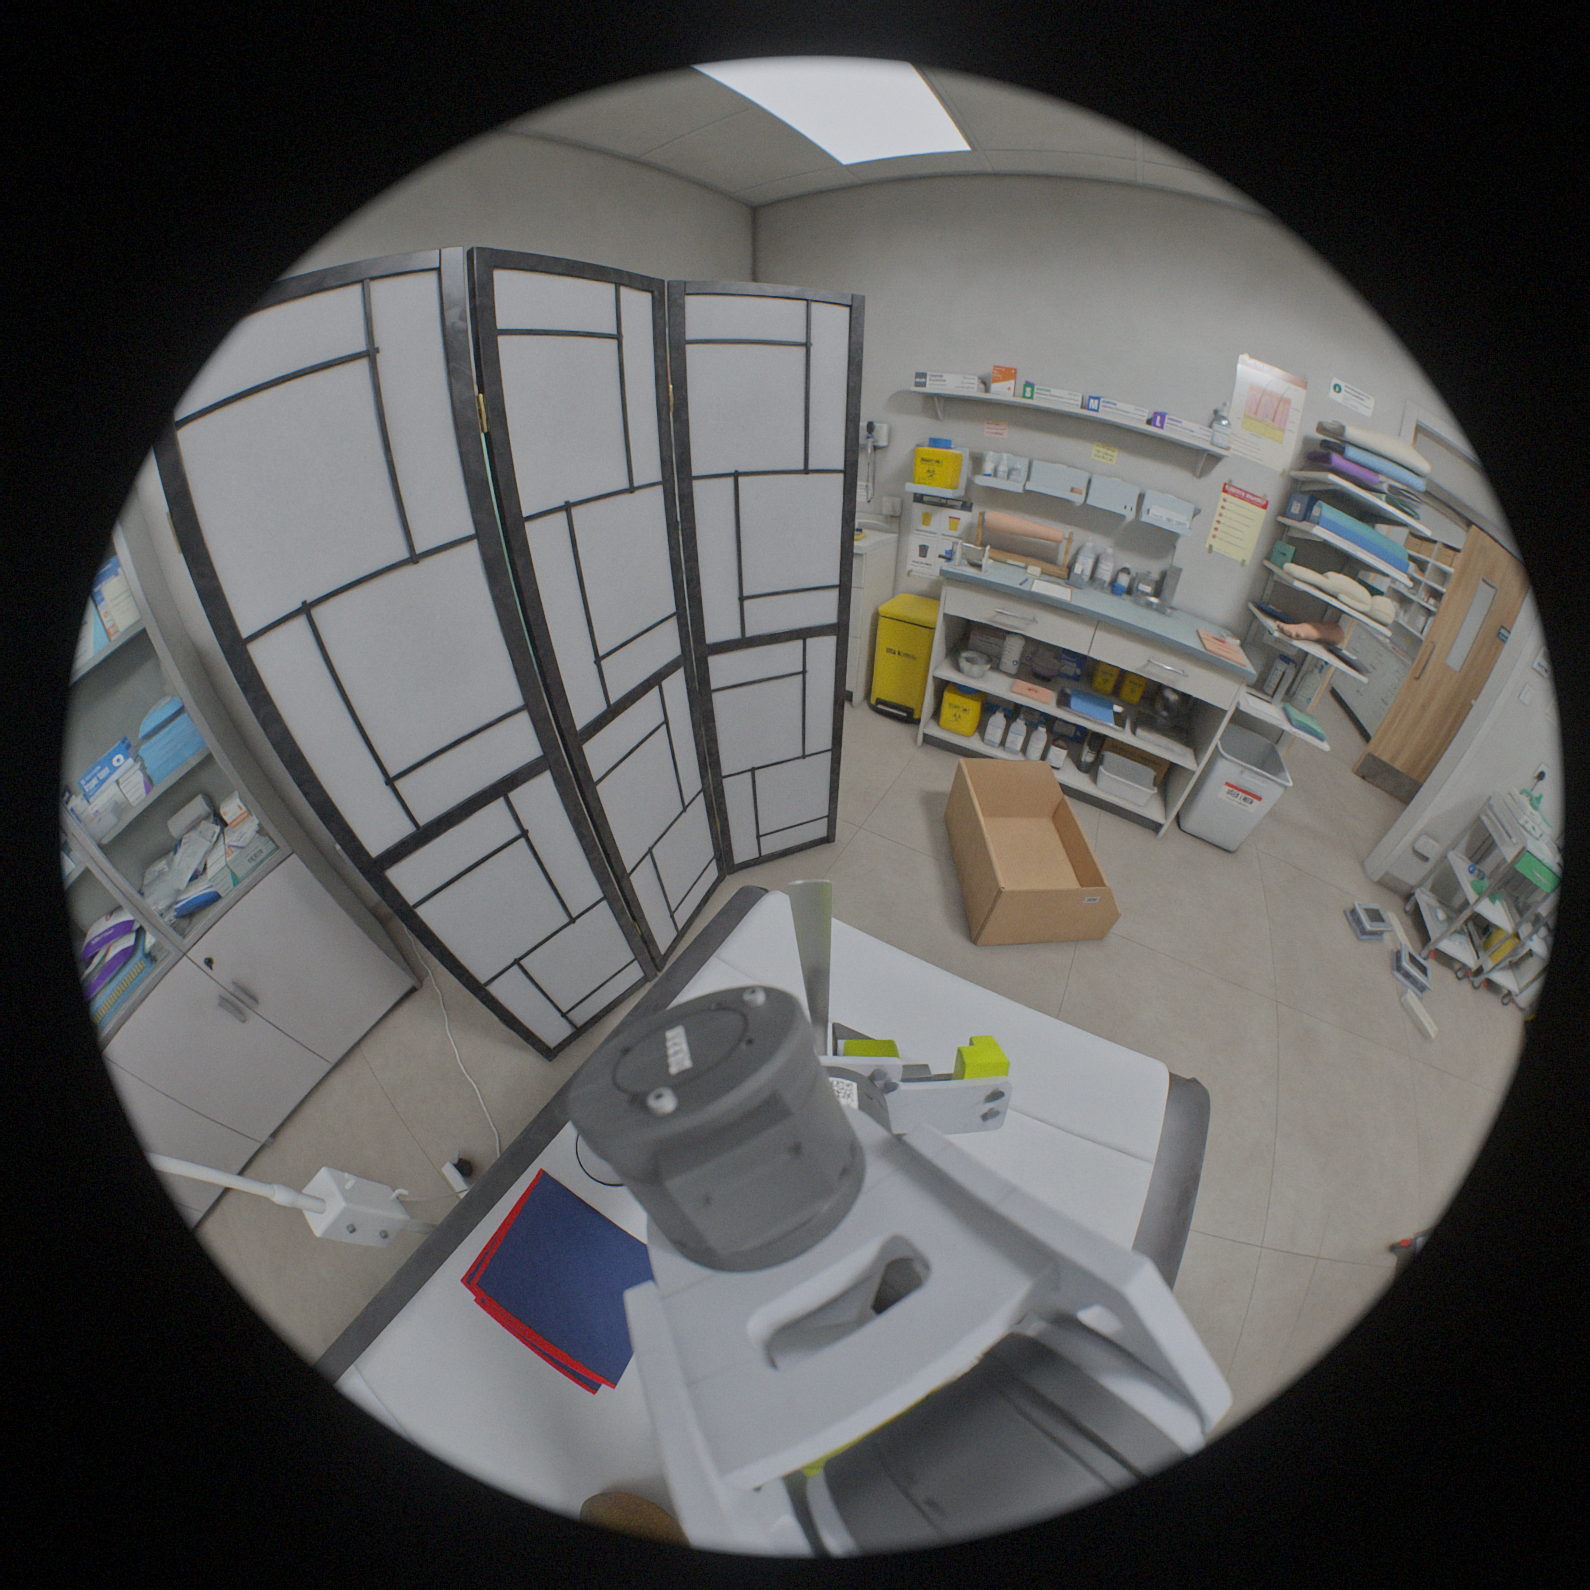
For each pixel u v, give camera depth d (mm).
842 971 492
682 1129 68
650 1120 70
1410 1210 477
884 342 1582
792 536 1033
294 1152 737
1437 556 1711
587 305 468
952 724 2170
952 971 1417
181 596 510
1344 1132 794
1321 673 1380
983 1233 66
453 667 595
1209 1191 814
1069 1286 53
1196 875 1679
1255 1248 646
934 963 1439
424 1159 867
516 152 463
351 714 488
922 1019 451
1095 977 1374
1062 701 1877
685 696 1160
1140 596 1633
